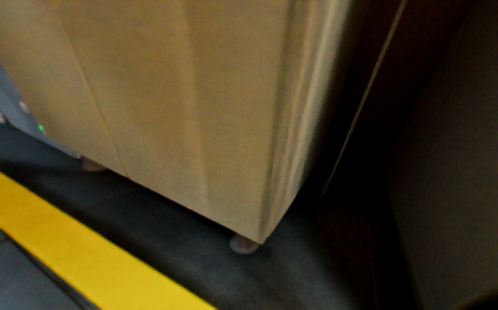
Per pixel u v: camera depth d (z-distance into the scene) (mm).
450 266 204
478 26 348
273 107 133
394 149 581
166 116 189
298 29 106
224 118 157
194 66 145
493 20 305
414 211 322
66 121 304
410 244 296
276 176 175
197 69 145
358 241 381
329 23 155
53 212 169
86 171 431
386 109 620
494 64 260
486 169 206
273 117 137
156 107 189
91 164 429
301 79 139
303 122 194
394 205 417
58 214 168
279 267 294
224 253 301
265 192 179
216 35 125
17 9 211
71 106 270
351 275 304
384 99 609
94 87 220
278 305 243
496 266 157
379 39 544
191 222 350
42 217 162
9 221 153
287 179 223
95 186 397
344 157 764
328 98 293
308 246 345
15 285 214
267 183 172
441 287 205
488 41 296
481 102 257
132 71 178
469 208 208
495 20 299
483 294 161
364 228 424
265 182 173
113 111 227
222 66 135
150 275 134
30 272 228
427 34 498
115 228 308
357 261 333
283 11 102
